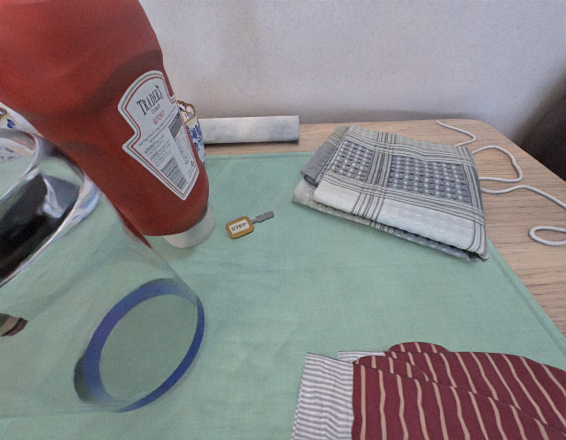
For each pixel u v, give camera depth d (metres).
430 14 0.277
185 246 0.200
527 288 0.173
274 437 0.120
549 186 0.250
